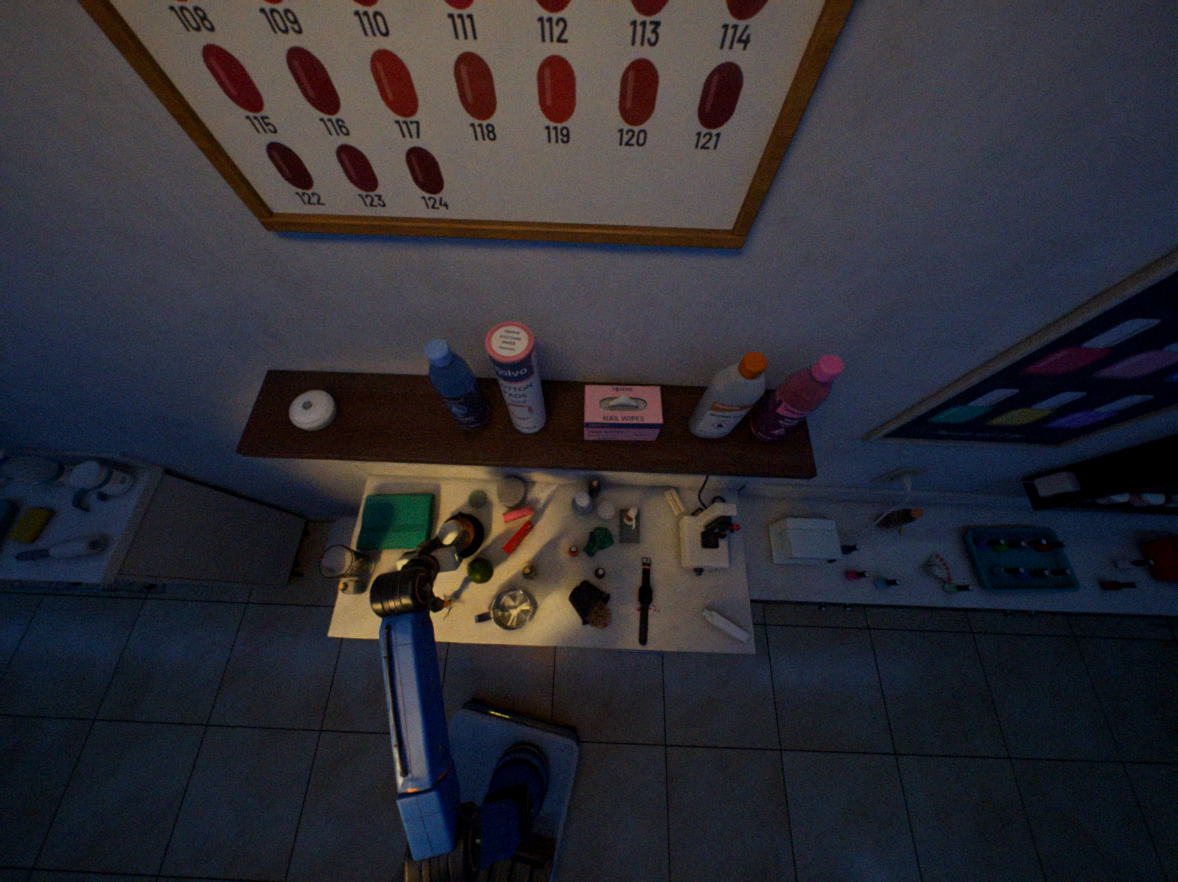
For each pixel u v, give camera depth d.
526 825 1.092
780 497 1.282
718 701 1.789
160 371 0.719
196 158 0.361
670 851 1.590
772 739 1.738
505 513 1.157
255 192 0.381
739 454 0.647
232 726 1.726
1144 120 0.306
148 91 0.313
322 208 0.397
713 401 0.554
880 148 0.333
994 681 1.835
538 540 1.155
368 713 1.751
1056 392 0.660
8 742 1.688
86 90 0.313
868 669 1.847
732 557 1.145
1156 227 0.388
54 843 1.566
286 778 1.659
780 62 0.278
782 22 0.259
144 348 0.652
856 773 1.696
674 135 0.324
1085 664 1.868
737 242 0.405
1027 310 0.499
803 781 1.683
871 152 0.336
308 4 0.259
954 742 1.743
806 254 0.435
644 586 1.099
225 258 0.469
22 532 1.139
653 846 1.595
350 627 1.060
